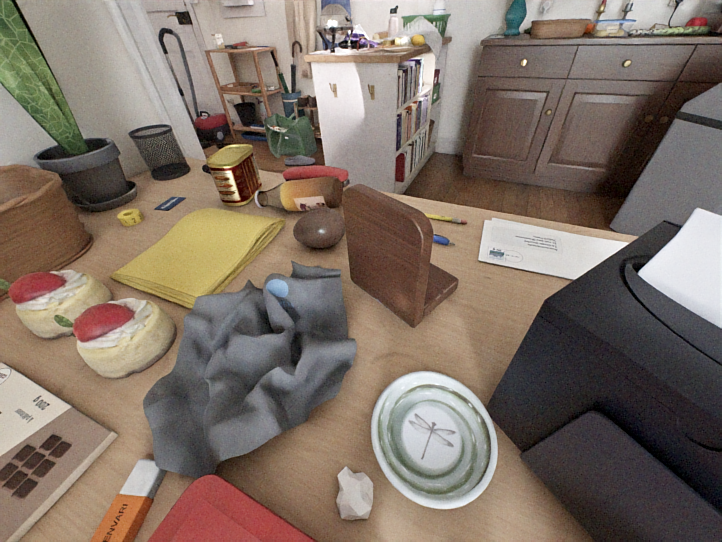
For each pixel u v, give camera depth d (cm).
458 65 222.2
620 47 150.8
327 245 41.9
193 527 16.7
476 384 27.3
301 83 283.4
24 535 20.4
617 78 158.2
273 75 290.5
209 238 44.3
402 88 158.7
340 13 143.4
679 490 12.6
